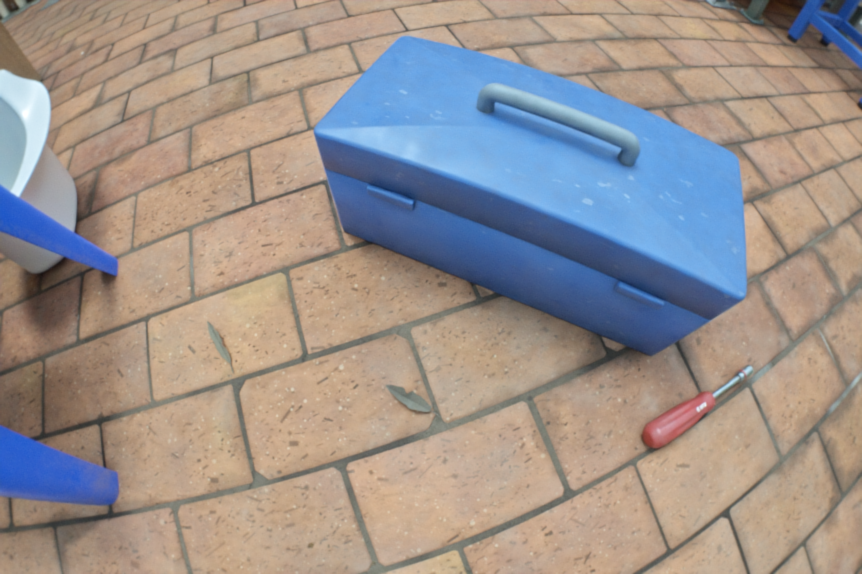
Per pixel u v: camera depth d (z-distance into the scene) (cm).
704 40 78.9
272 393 40.0
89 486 29.7
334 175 38.5
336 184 39.8
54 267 46.7
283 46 69.6
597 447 37.6
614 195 30.8
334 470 36.7
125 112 62.9
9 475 20.7
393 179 35.0
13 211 28.4
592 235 29.7
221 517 33.7
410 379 41.1
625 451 37.3
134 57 73.3
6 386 37.7
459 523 34.5
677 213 30.2
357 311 44.4
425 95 36.0
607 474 36.4
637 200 30.7
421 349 42.5
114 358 40.9
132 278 46.0
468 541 33.8
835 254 49.2
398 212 39.5
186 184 53.2
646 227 29.5
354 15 75.2
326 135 33.6
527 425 38.9
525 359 42.0
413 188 34.9
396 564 32.7
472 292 45.6
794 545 30.0
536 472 36.7
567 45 70.3
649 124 35.3
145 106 63.1
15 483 21.2
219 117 59.9
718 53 76.0
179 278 46.0
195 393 39.8
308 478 36.2
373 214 41.9
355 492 35.8
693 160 33.3
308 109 59.9
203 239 48.7
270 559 32.1
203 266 46.8
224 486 35.2
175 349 41.8
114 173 55.1
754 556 30.3
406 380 41.0
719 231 29.6
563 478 36.4
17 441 22.9
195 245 48.3
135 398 38.8
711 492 34.4
